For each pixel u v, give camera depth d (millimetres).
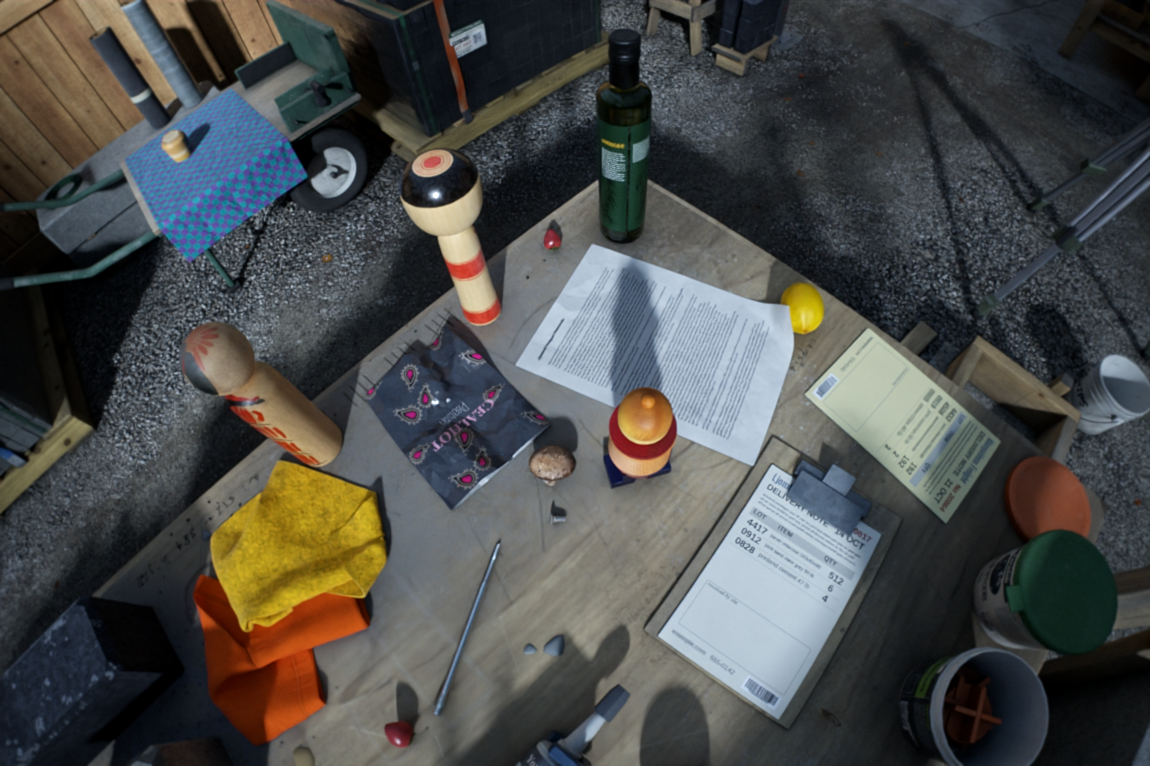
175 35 1787
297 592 488
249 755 429
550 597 504
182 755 375
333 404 627
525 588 510
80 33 1510
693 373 617
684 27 2460
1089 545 390
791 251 1676
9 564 1266
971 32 2452
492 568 517
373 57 1760
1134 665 474
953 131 1979
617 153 581
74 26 1479
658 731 434
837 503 518
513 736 439
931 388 583
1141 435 1254
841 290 1588
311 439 538
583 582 510
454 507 554
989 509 507
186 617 501
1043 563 391
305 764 424
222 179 1427
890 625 461
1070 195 1769
